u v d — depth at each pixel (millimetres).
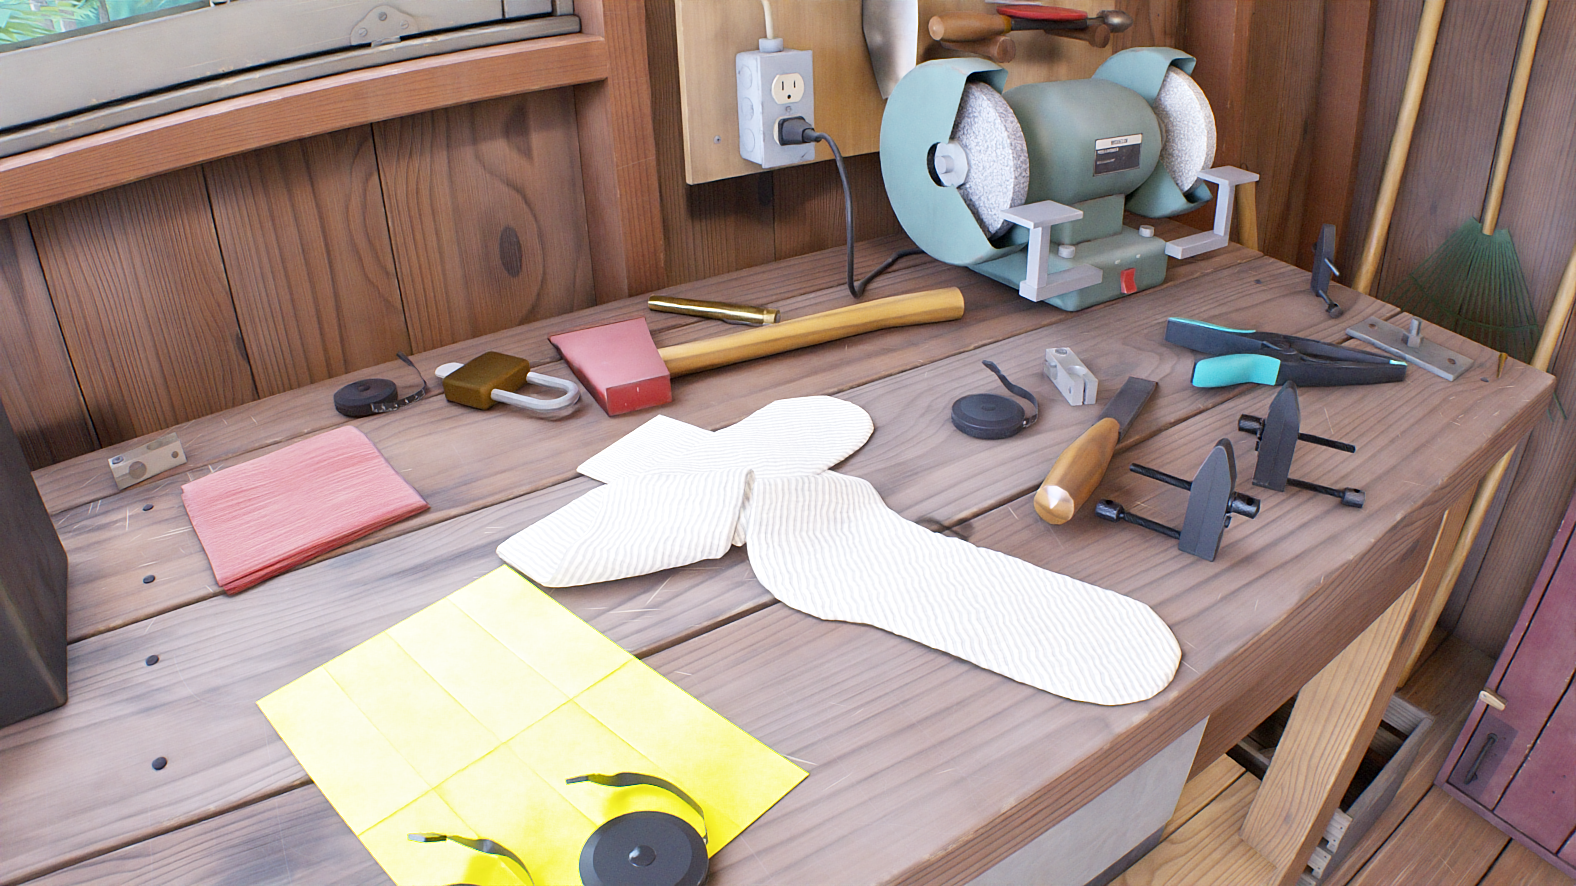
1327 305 881
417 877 372
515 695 471
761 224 1092
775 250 1117
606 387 714
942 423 698
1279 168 1620
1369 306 879
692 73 861
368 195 849
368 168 838
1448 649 1640
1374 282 1665
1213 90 1334
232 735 441
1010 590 523
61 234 704
